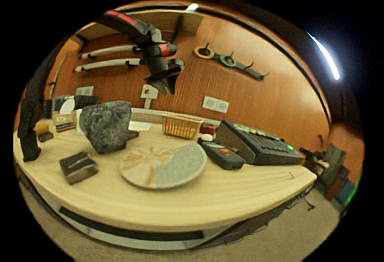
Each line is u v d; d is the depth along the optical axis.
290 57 0.440
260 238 0.522
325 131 1.304
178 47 0.422
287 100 0.702
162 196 0.115
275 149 0.274
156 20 0.183
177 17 0.168
